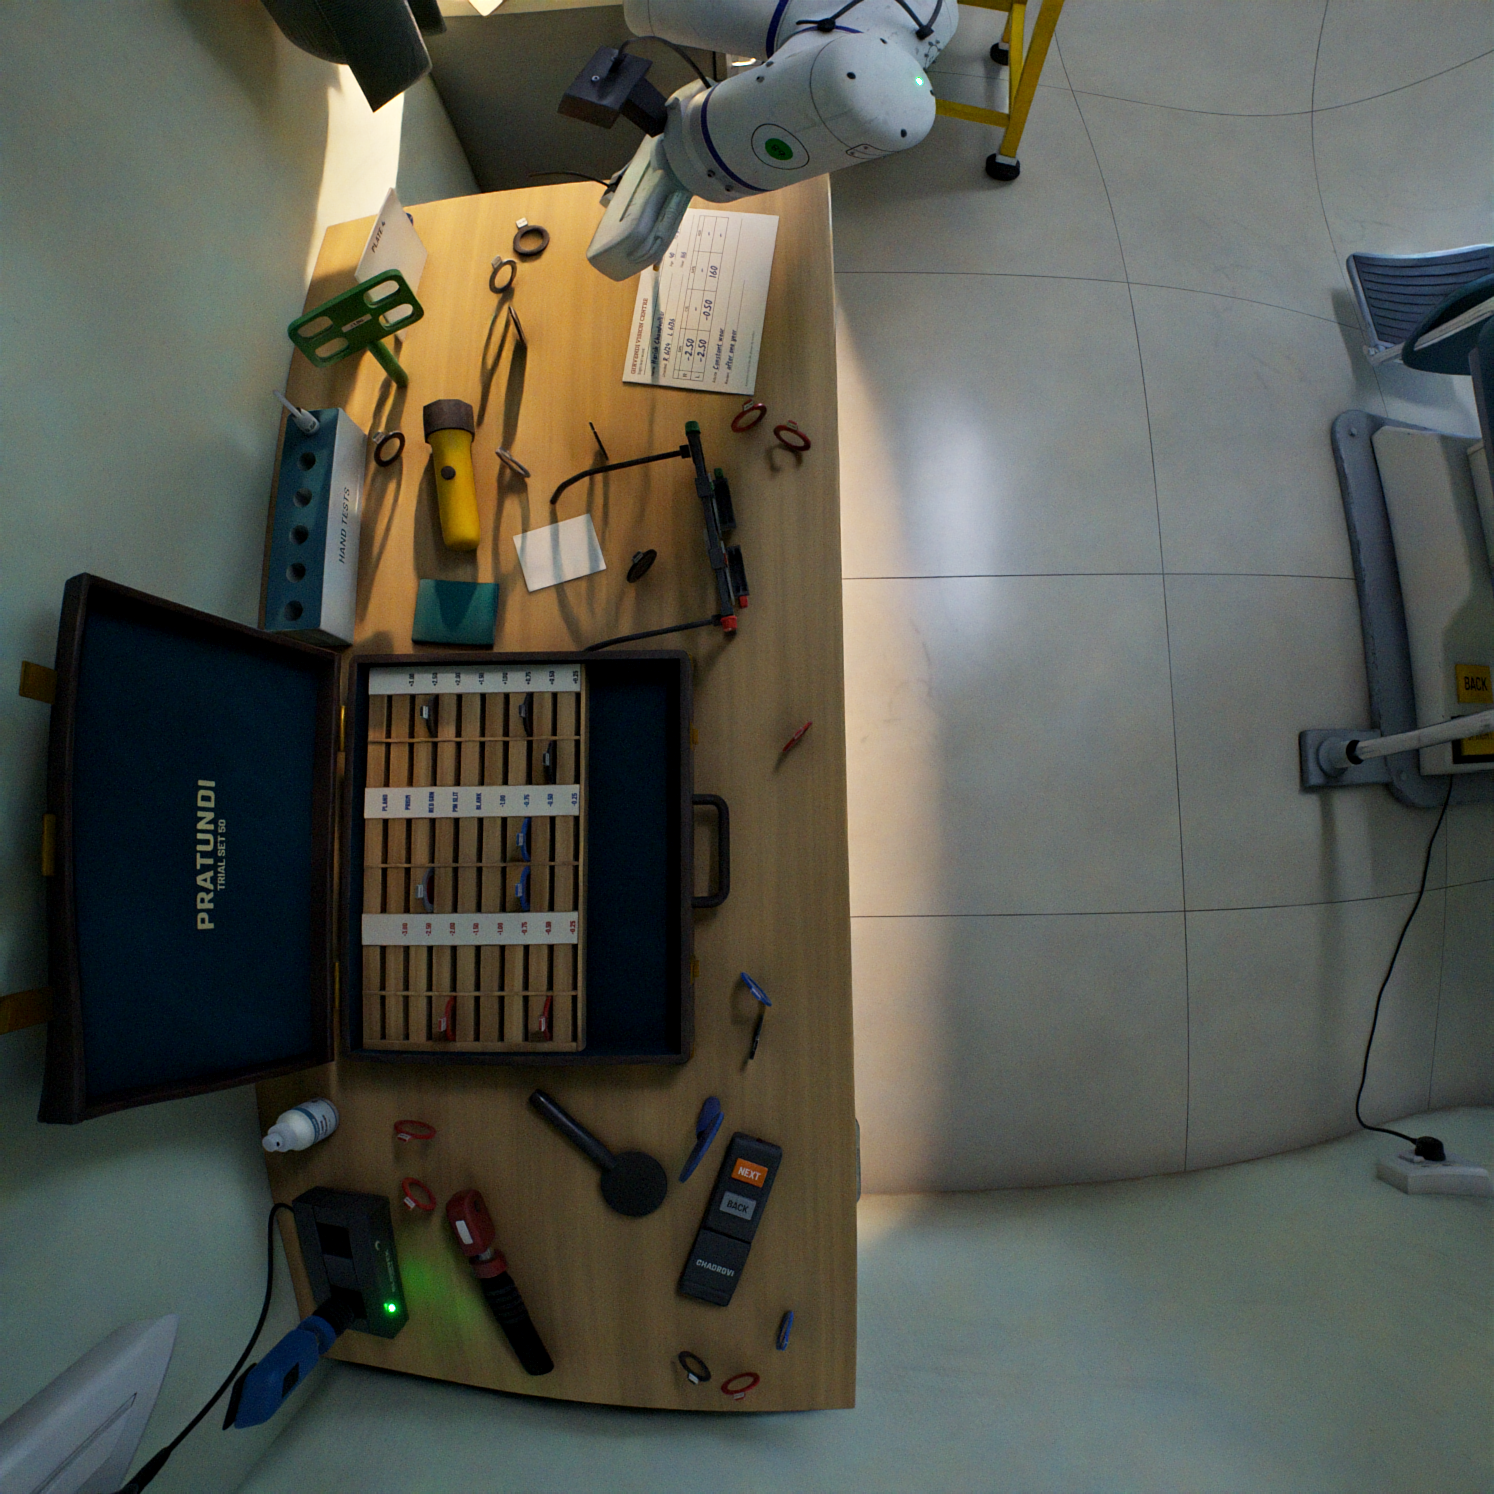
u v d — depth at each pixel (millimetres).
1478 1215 1096
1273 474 1647
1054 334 1680
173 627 616
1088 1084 1524
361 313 741
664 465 860
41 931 502
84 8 594
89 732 527
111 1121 550
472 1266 742
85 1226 529
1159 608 1618
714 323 874
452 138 1266
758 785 825
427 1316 768
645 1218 782
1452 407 1673
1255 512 1639
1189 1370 797
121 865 553
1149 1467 669
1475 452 1317
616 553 850
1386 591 1586
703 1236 762
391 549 852
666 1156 788
